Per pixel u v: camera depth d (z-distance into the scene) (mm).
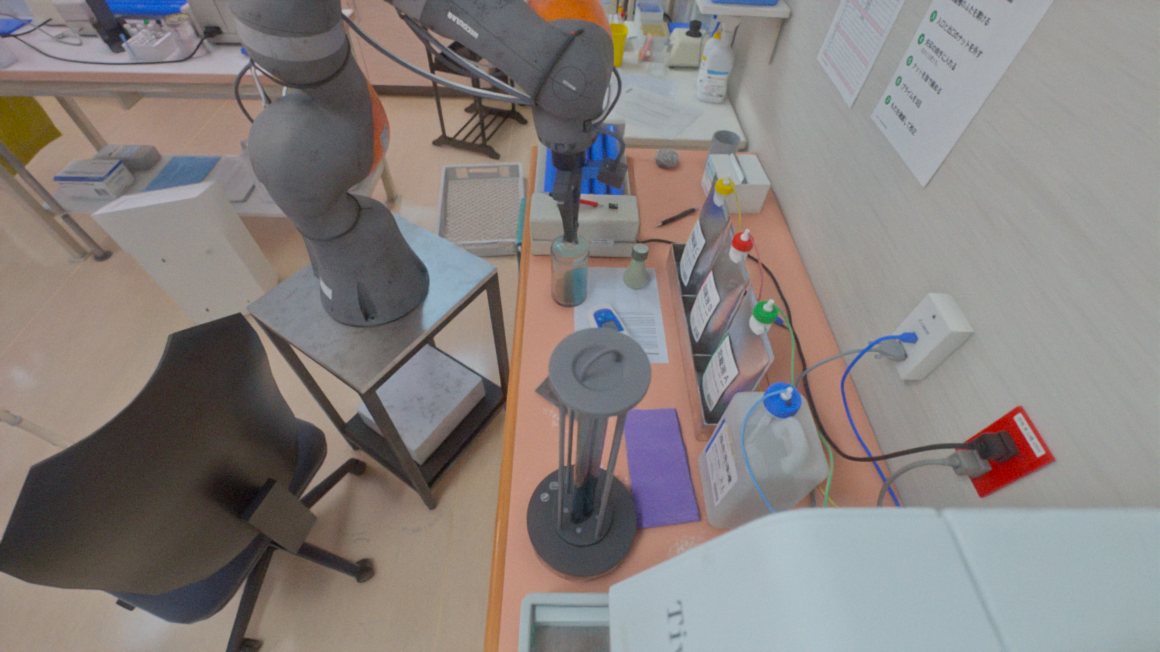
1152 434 441
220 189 1737
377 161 884
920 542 243
